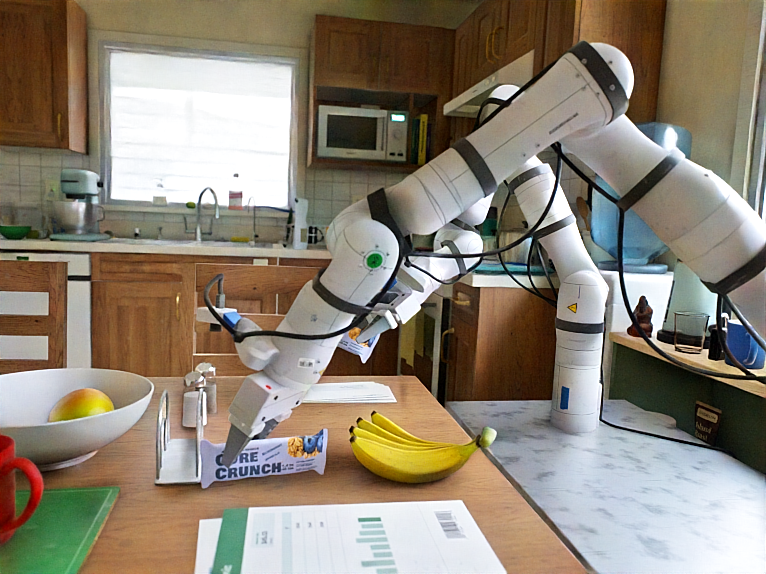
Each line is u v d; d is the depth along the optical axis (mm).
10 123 3045
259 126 3583
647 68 2061
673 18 2011
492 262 2881
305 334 691
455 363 2325
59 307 1504
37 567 560
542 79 674
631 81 671
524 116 668
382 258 658
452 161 677
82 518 652
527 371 2121
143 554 600
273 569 578
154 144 3492
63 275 1505
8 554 579
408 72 3303
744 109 1680
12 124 3048
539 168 1269
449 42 3338
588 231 2164
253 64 3534
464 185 675
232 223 3600
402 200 679
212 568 576
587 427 1262
